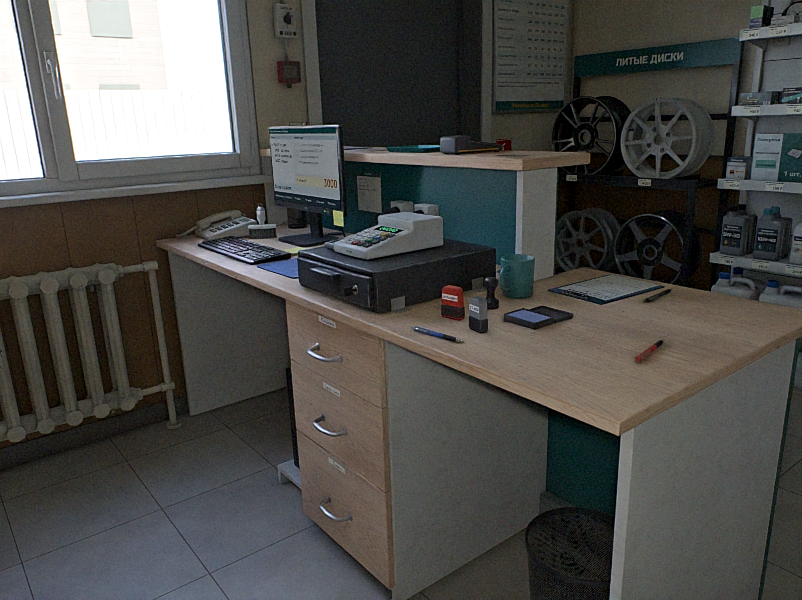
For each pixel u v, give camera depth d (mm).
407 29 3248
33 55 2157
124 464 2344
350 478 1648
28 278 2181
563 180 3605
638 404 971
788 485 2083
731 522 1268
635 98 3566
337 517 1753
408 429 1524
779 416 1317
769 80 2979
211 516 2017
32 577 1768
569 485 1859
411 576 1636
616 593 1040
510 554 1798
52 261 2308
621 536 1009
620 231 3475
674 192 3493
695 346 1200
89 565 1809
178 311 2592
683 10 3266
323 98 3030
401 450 1524
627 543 1010
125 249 2457
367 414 1517
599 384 1047
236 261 2069
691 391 1043
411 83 3330
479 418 1679
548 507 1905
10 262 2227
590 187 3911
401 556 1598
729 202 3271
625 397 996
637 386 1034
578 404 978
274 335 2892
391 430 1491
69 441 2462
